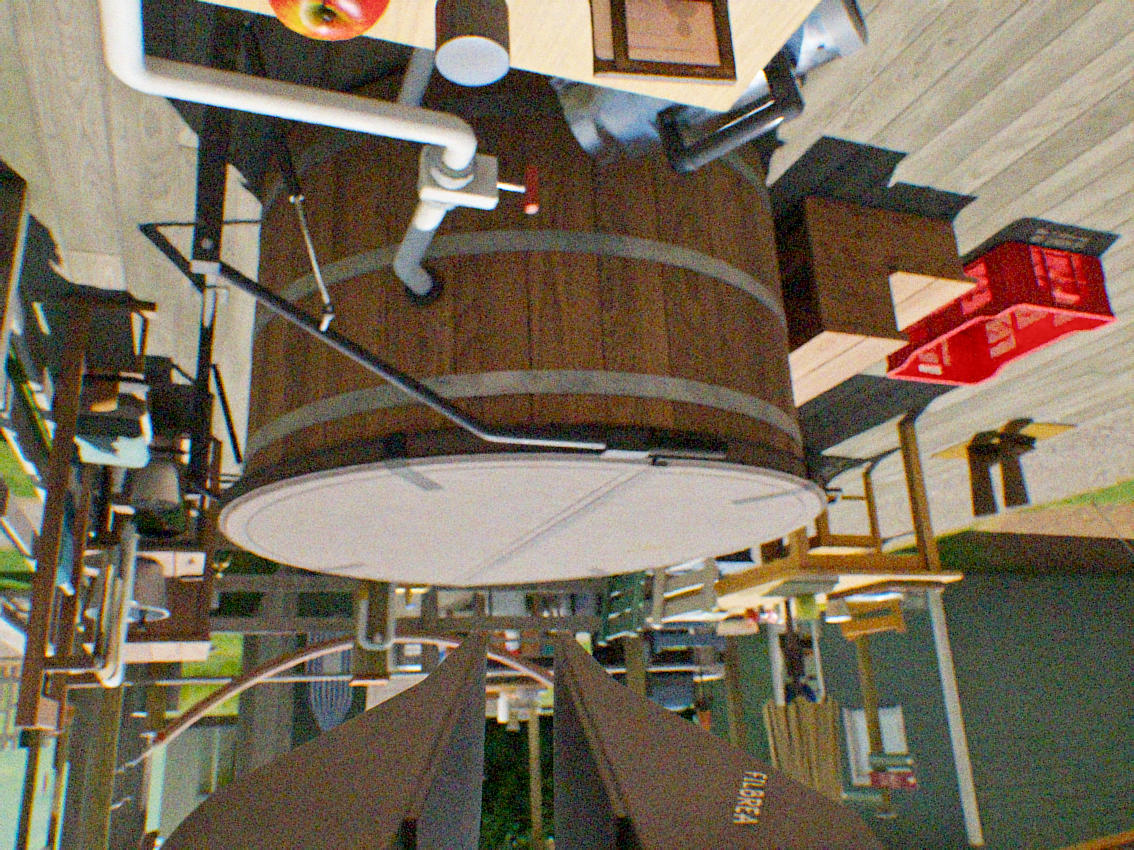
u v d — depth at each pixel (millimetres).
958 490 5949
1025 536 7646
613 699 117
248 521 1984
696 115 1582
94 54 1884
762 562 5521
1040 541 7909
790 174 2424
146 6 1771
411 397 1696
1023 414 4487
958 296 2982
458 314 1732
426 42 651
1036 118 2247
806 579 4042
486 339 1714
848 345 2461
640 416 1712
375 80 2000
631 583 4762
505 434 1533
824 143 2301
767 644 11646
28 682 2500
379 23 631
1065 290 3060
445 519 2007
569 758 122
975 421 4556
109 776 4595
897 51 1997
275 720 6319
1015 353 3231
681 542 2417
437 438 1622
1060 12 1910
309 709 6446
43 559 2604
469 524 2057
